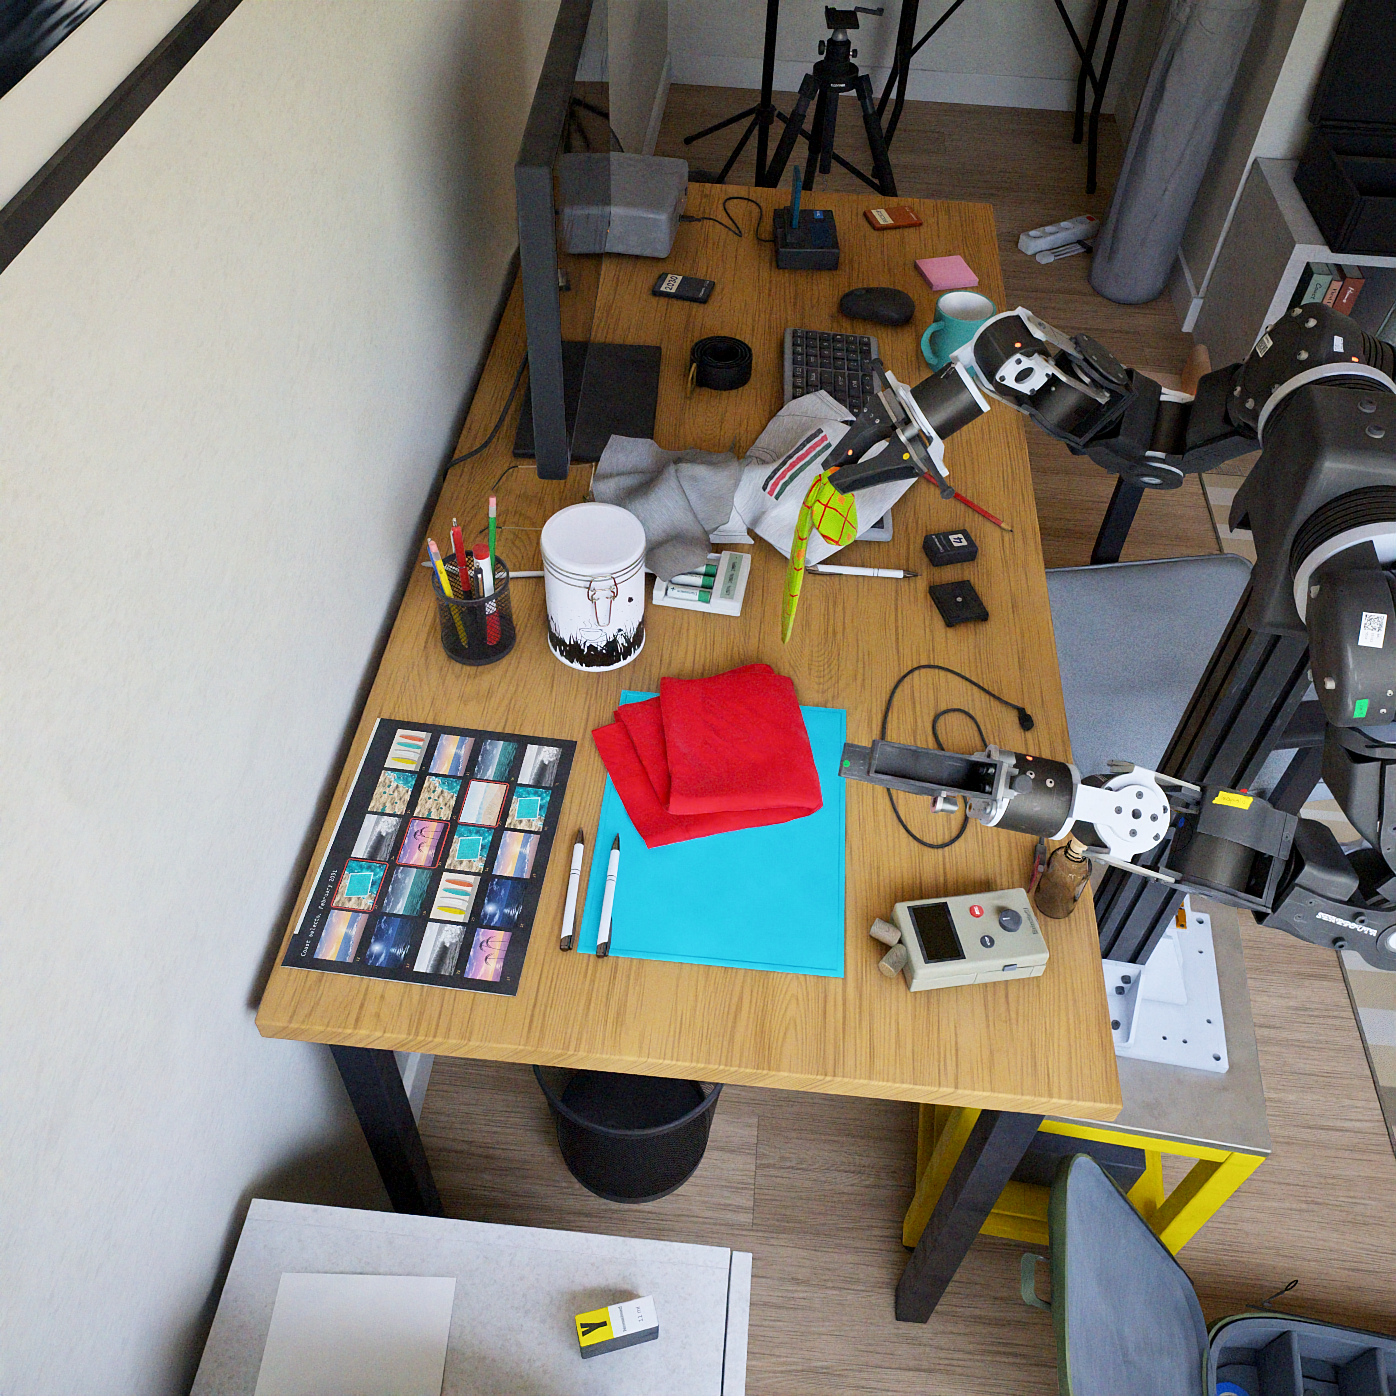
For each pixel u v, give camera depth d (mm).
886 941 1139
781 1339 1618
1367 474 862
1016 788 814
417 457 1533
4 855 727
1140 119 3010
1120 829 881
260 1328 1057
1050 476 2834
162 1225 989
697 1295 1085
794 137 2552
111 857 854
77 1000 825
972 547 1506
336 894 1177
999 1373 1599
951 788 835
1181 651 1815
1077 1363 1196
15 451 703
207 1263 1089
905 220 2063
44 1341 822
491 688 1359
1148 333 3245
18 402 702
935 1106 1680
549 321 1270
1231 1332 1498
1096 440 1246
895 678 1387
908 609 1461
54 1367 838
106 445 800
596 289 1654
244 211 976
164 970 952
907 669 1397
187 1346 1061
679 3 4008
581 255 1447
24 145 642
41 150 657
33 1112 783
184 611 933
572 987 1123
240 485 1014
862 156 3866
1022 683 1388
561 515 1323
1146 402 1187
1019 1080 1077
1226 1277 1686
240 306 984
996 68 4068
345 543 1289
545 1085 1532
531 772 1281
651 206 1911
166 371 872
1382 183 2682
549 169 1156
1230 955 1474
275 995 1108
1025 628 1447
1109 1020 1118
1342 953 2021
